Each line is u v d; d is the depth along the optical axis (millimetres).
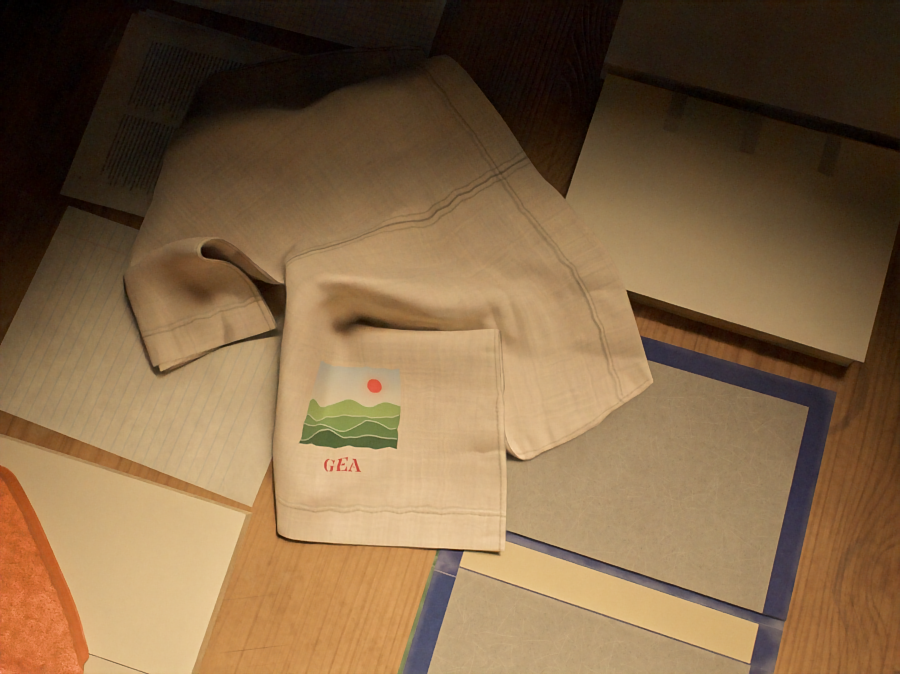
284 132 447
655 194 440
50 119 492
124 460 446
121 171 479
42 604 418
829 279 425
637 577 415
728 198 438
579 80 478
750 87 450
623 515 420
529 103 477
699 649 405
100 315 463
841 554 416
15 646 414
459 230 453
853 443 427
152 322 447
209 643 423
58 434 451
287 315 394
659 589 414
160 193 449
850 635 408
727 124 446
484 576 417
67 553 425
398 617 421
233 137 450
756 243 432
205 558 421
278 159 459
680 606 411
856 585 412
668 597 412
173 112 485
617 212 439
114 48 499
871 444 426
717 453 424
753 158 442
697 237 434
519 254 442
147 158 479
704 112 449
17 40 504
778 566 411
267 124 444
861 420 429
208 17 500
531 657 408
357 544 430
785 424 425
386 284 401
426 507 428
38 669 411
